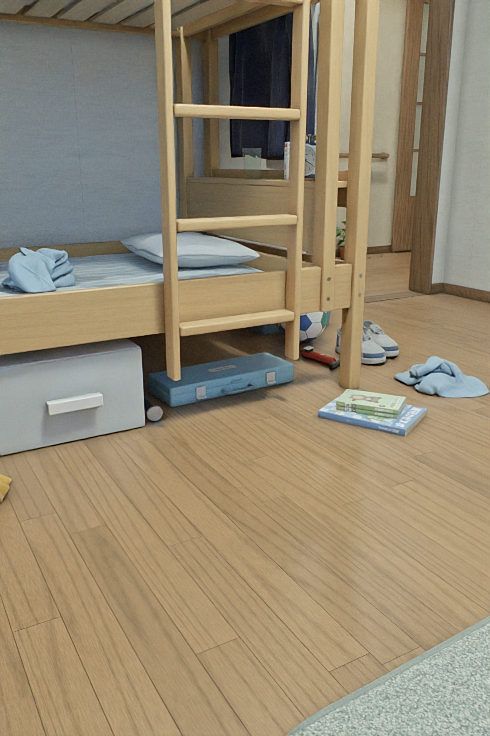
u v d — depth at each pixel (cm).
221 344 260.9
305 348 240.6
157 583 112.0
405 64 486.2
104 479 149.1
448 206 349.5
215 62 256.7
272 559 118.6
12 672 92.4
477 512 134.3
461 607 105.6
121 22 235.3
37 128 237.9
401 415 180.5
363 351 232.9
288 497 140.7
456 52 325.4
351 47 464.4
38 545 123.3
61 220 250.6
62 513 134.6
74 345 174.4
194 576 113.8
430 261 352.2
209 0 201.0
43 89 235.6
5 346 151.3
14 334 151.7
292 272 181.7
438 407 192.3
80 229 255.1
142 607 105.9
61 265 180.0
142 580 112.8
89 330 160.5
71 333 158.4
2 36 224.8
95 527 129.4
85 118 245.4
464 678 89.8
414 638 98.7
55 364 161.3
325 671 92.4
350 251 196.4
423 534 126.4
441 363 207.3
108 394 170.4
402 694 87.2
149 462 157.6
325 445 166.7
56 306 154.9
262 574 114.3
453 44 323.1
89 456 161.0
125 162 257.1
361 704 85.7
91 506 137.3
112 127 251.2
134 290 163.6
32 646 97.4
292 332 186.2
